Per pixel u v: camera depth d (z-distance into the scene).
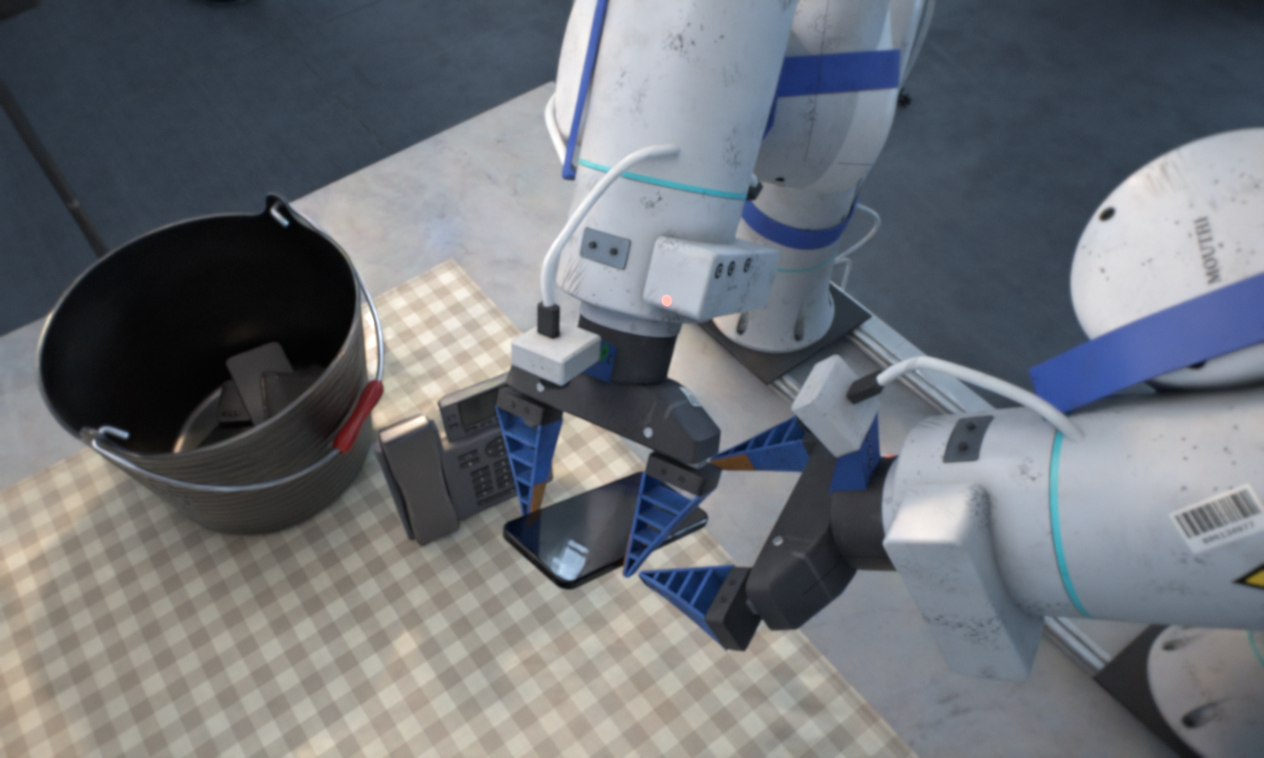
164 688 0.896
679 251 0.446
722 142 0.444
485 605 0.931
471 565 0.959
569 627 0.912
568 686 0.876
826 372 0.421
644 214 0.455
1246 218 0.325
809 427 0.423
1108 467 0.344
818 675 0.868
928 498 0.383
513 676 0.885
